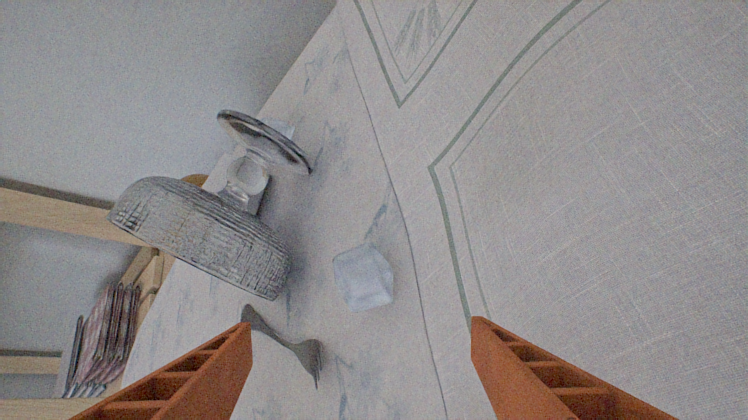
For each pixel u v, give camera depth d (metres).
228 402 0.124
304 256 0.318
